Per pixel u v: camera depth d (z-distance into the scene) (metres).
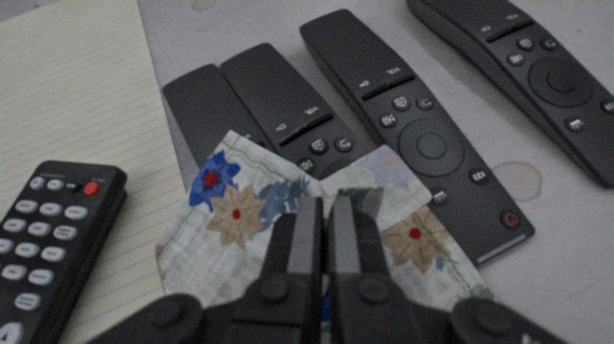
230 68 0.187
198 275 0.134
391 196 0.136
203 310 0.056
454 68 0.189
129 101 0.209
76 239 0.136
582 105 0.150
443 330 0.055
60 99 0.219
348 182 0.139
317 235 0.077
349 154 0.147
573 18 0.198
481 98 0.176
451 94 0.180
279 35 0.225
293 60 0.210
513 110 0.169
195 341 0.052
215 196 0.142
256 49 0.193
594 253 0.129
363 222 0.088
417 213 0.135
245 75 0.181
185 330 0.052
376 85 0.161
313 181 0.101
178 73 0.219
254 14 0.242
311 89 0.166
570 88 0.153
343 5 0.234
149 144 0.188
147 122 0.197
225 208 0.139
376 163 0.142
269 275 0.063
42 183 0.153
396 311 0.053
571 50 0.185
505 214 0.133
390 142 0.149
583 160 0.143
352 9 0.230
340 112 0.183
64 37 0.258
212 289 0.130
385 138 0.150
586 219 0.136
